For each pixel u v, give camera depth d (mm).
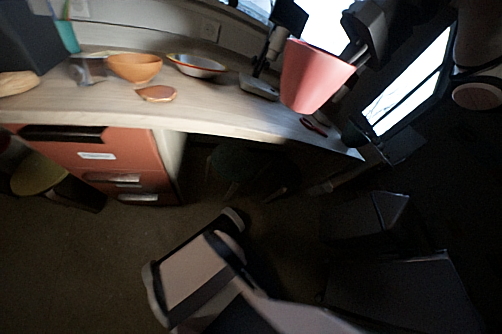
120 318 232
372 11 52
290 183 757
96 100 118
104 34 226
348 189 1853
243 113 267
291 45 103
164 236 557
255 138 262
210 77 321
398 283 301
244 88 366
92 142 138
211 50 449
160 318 89
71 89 102
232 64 535
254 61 401
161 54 362
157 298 105
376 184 1597
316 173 1075
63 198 241
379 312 273
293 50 105
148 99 159
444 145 1101
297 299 582
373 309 303
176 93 198
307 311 61
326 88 123
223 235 217
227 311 105
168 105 182
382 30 62
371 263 499
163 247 521
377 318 259
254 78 449
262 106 347
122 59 155
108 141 180
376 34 67
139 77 165
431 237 1135
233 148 732
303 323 54
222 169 608
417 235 1258
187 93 230
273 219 925
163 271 135
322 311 57
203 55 460
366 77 663
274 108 384
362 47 90
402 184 1868
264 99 404
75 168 195
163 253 503
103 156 205
